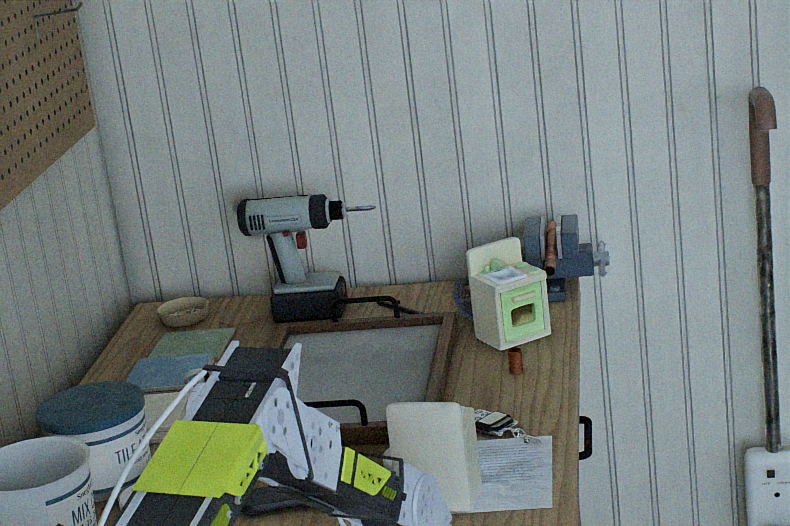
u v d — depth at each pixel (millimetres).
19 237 2127
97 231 2441
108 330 2458
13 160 2069
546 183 2437
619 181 2423
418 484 1448
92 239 2416
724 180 2405
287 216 2314
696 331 2491
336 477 1286
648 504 2602
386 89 2416
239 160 2481
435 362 2092
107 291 2467
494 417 1933
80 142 2395
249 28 2407
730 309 2473
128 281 2572
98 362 2303
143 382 2155
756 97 2170
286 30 2402
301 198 2324
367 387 2071
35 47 2178
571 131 2405
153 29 2425
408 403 1717
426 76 2402
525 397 2012
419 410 1712
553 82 2383
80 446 1758
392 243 2499
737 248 2438
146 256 2553
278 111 2447
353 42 2397
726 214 2422
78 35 2357
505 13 2356
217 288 2558
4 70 2061
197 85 2447
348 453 1296
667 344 2504
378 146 2448
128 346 2350
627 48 2353
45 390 2179
